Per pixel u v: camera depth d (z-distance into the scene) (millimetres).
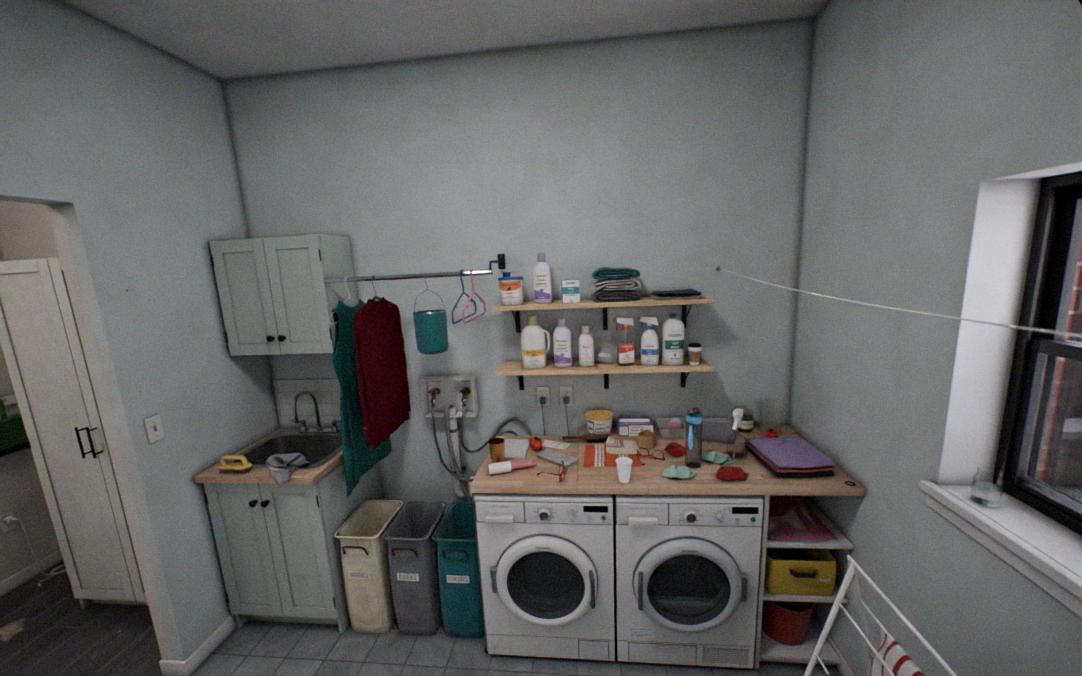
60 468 2308
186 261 2086
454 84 2198
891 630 1575
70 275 1694
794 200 2136
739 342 2300
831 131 1864
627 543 1862
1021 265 1202
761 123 2085
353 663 2063
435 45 2064
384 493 2711
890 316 1534
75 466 2295
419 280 2419
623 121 2149
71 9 1630
